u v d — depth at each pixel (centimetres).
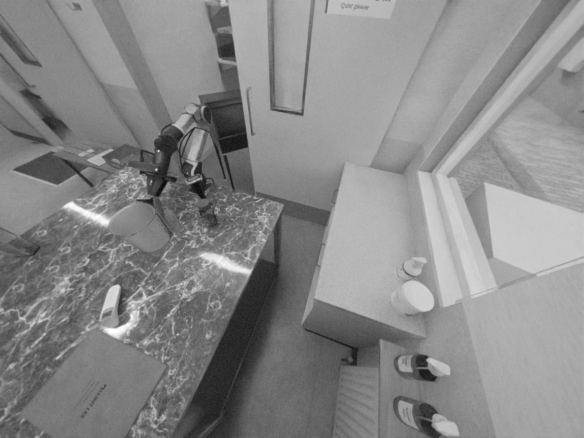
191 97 222.8
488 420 42.1
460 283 69.4
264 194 195.4
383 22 81.9
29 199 211.8
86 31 132.9
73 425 47.0
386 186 119.7
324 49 94.8
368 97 103.9
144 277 71.4
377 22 82.5
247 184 243.0
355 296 75.6
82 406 49.2
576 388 31.3
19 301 64.5
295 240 192.2
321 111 117.2
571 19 58.7
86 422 47.5
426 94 99.3
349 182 120.6
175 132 76.5
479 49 82.4
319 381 123.8
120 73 149.4
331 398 118.9
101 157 175.7
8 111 246.0
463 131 92.6
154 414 49.1
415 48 84.6
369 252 88.7
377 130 115.0
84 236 81.5
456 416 49.4
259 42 101.3
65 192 220.8
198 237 83.6
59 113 205.1
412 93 100.8
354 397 87.4
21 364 54.2
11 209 201.9
